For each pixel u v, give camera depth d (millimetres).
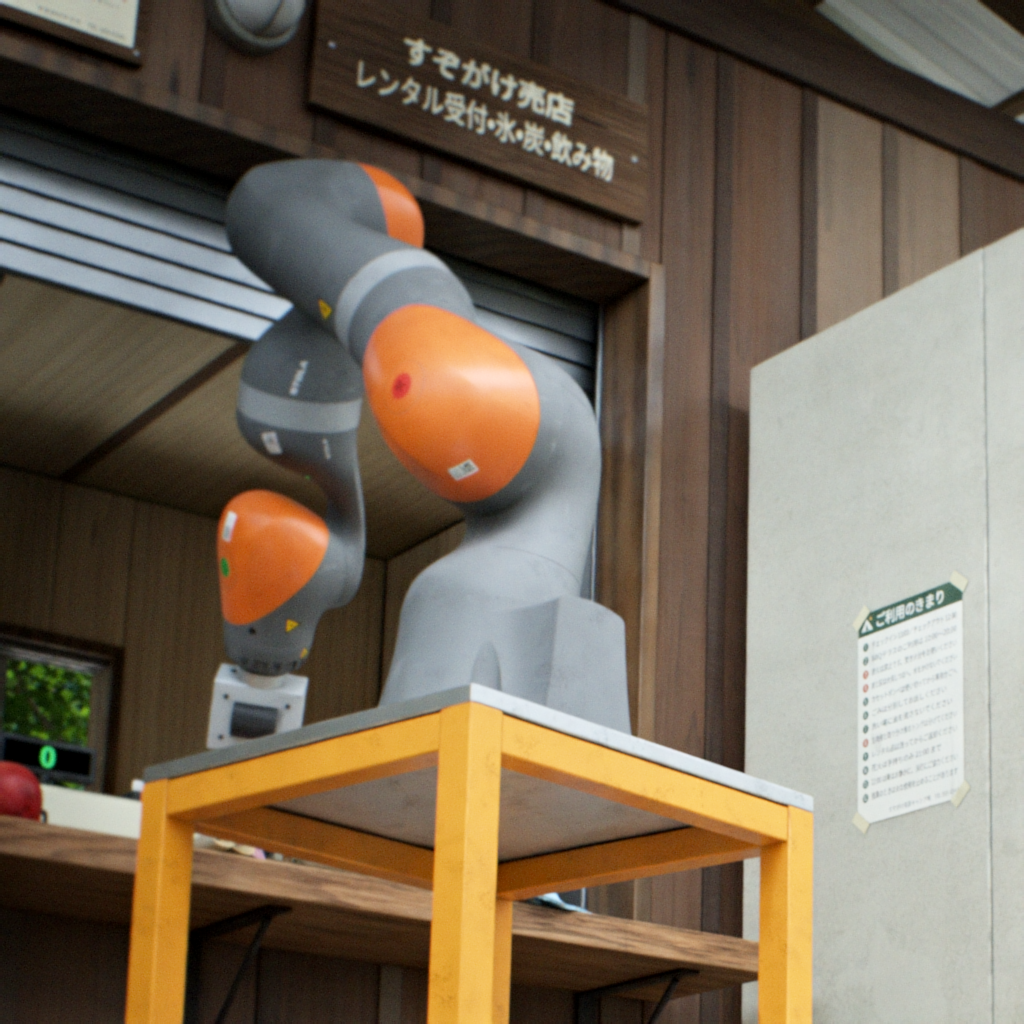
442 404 2295
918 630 3277
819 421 3521
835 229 3939
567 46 3646
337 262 2505
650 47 3752
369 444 5415
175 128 3213
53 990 2889
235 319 3399
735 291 3777
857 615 3386
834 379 3508
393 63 3399
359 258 2497
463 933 1983
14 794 2632
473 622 2280
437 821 2024
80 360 4976
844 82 3980
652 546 3566
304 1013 3098
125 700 5611
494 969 2574
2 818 2588
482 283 3639
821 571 3464
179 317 3351
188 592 5761
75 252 3246
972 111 4169
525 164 3519
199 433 5350
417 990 3209
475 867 2004
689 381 3686
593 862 2499
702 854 2411
